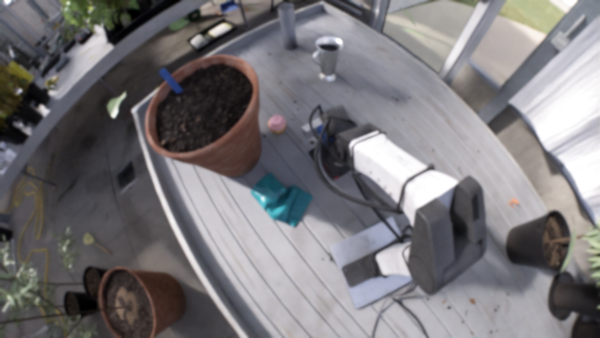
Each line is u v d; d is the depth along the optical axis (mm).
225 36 2142
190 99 474
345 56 854
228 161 511
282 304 535
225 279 569
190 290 1216
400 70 816
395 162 264
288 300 538
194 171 705
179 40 2248
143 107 817
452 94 704
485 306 444
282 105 775
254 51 907
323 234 602
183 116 458
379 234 576
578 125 523
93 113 1970
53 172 1715
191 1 1246
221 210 649
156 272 1150
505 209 556
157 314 826
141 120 796
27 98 1149
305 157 697
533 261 367
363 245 569
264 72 847
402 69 813
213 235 621
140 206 1464
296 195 634
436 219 171
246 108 449
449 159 651
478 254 180
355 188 644
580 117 499
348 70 821
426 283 196
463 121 702
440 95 754
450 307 467
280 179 673
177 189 686
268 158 702
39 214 1507
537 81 690
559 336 303
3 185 848
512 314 405
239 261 588
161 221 1409
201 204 660
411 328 466
